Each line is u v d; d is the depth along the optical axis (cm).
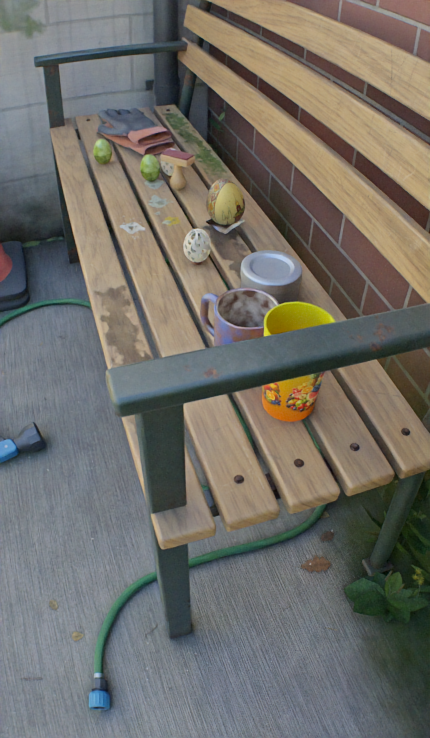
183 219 101.2
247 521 58.8
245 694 82.2
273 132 94.3
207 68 119.5
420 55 69.3
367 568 97.8
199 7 125.6
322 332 50.8
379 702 80.7
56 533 102.7
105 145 114.2
